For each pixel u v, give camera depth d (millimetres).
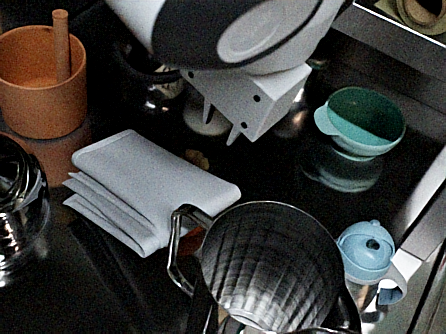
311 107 920
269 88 416
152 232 576
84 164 709
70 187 719
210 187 625
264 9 261
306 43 372
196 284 488
